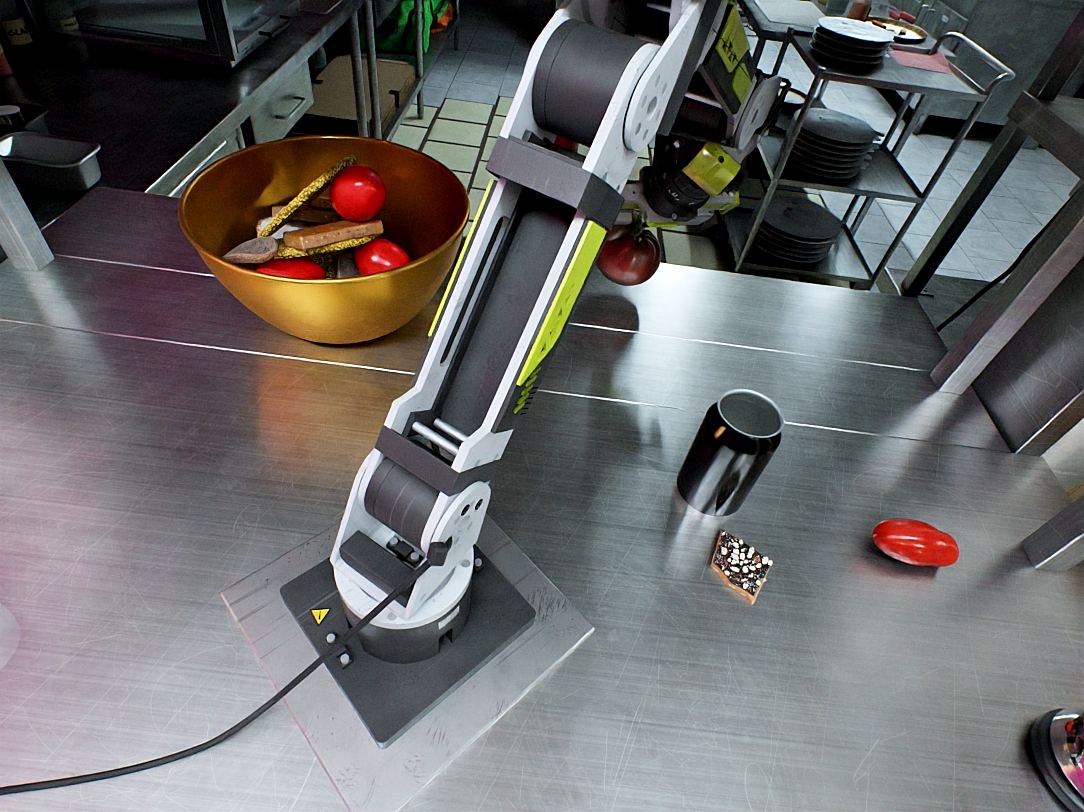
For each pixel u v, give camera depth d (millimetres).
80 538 502
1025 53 3930
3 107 1205
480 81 4198
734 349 761
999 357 727
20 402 591
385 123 2977
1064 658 520
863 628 520
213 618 469
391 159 756
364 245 650
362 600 396
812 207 2761
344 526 392
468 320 386
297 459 579
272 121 1715
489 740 431
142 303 706
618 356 729
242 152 693
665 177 616
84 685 428
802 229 2609
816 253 2659
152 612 467
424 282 618
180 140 1335
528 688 450
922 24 4287
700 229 3115
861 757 449
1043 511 631
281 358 668
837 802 427
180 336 675
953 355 727
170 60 1629
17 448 555
